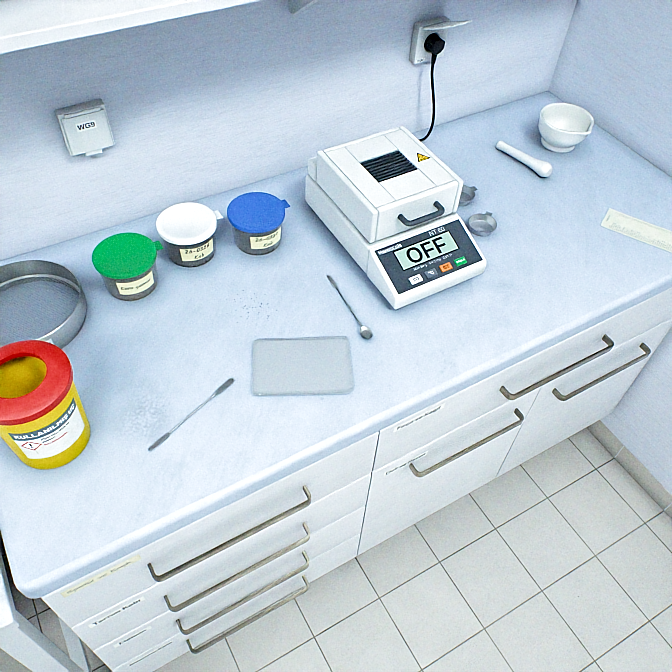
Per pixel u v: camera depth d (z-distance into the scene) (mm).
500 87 1618
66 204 1231
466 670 1628
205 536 1100
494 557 1815
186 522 950
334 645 1653
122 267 1131
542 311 1209
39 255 1252
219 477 969
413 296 1181
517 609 1727
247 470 978
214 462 985
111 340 1127
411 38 1371
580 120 1540
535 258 1300
